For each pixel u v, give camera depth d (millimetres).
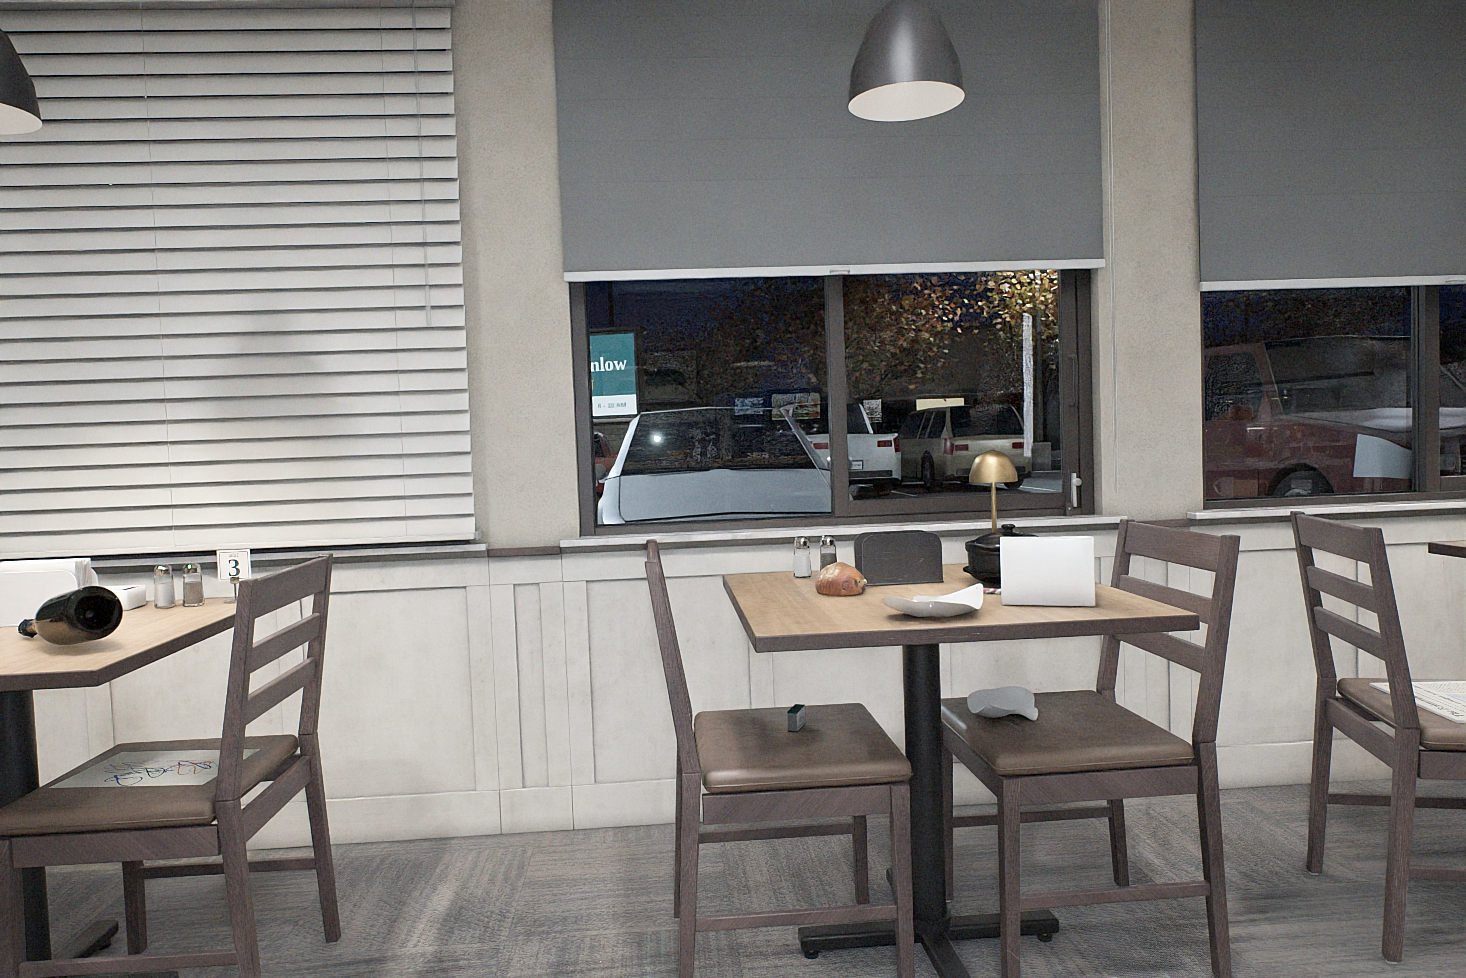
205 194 2557
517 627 2705
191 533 2593
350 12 2568
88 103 2533
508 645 2698
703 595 2737
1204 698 1842
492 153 2649
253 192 2566
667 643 1762
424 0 2579
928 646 1974
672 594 2731
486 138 2647
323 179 2568
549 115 2655
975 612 1743
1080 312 2830
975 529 2786
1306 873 2306
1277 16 2769
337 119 2579
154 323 2563
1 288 2530
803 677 2766
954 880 2337
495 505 2691
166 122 2549
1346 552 2008
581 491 2755
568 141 2646
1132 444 2806
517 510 2695
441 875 2468
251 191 2566
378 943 2137
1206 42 2757
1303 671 2867
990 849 2503
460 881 2430
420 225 2604
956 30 2707
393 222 2602
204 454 2582
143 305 2557
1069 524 2753
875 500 2820
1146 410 2805
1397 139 2805
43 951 1907
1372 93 2795
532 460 2692
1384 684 2174
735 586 2159
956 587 2032
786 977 1943
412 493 2619
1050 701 2159
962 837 2583
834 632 1613
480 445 2681
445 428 2619
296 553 2611
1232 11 2760
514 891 2364
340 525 2620
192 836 1723
